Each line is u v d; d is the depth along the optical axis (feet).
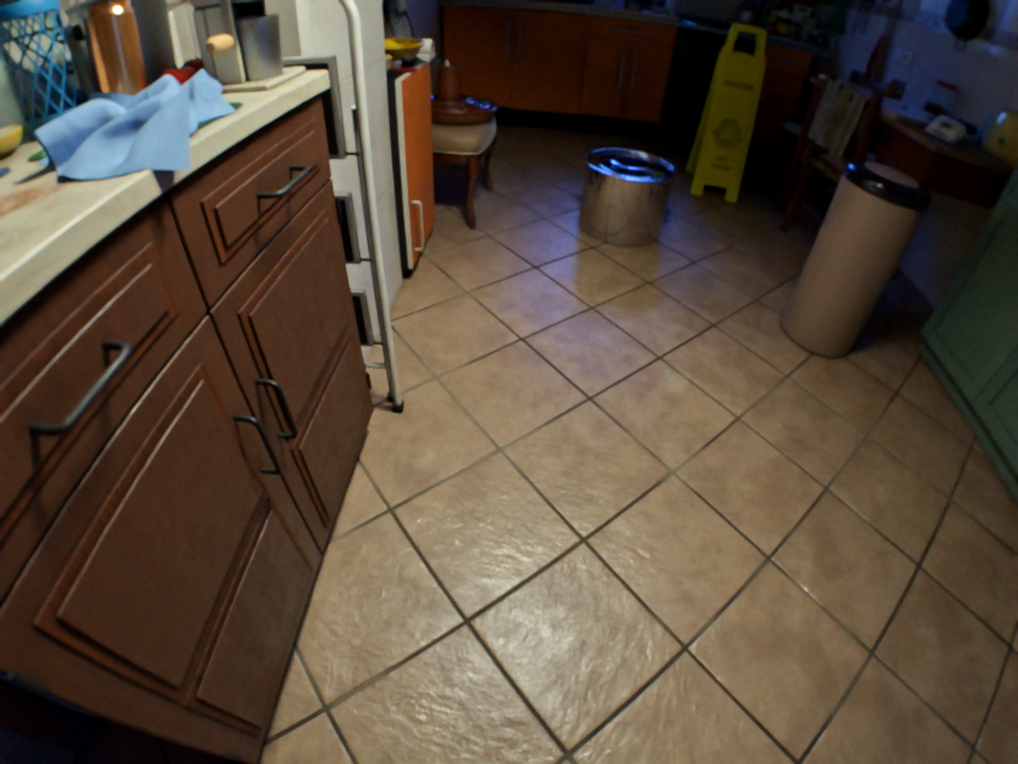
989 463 4.252
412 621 3.149
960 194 4.731
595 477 4.102
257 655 2.210
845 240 4.618
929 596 3.220
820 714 2.656
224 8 1.757
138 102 1.477
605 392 4.849
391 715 2.686
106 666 1.218
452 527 3.705
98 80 1.695
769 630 3.120
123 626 1.295
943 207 6.319
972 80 5.415
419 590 3.318
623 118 10.898
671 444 4.391
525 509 3.852
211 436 1.813
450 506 3.841
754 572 3.470
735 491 4.022
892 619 3.114
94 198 1.133
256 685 2.185
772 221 8.278
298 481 2.739
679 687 2.856
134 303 1.325
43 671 0.981
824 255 4.929
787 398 4.893
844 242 4.636
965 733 2.407
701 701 2.782
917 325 6.139
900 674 2.791
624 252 6.952
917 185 4.125
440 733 2.628
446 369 4.991
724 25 9.155
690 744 2.585
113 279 1.238
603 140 11.001
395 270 5.740
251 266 2.039
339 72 3.389
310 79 2.205
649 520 3.806
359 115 2.732
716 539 3.681
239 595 2.051
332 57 2.510
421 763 2.490
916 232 6.993
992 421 4.218
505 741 2.611
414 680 2.859
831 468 4.214
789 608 3.236
